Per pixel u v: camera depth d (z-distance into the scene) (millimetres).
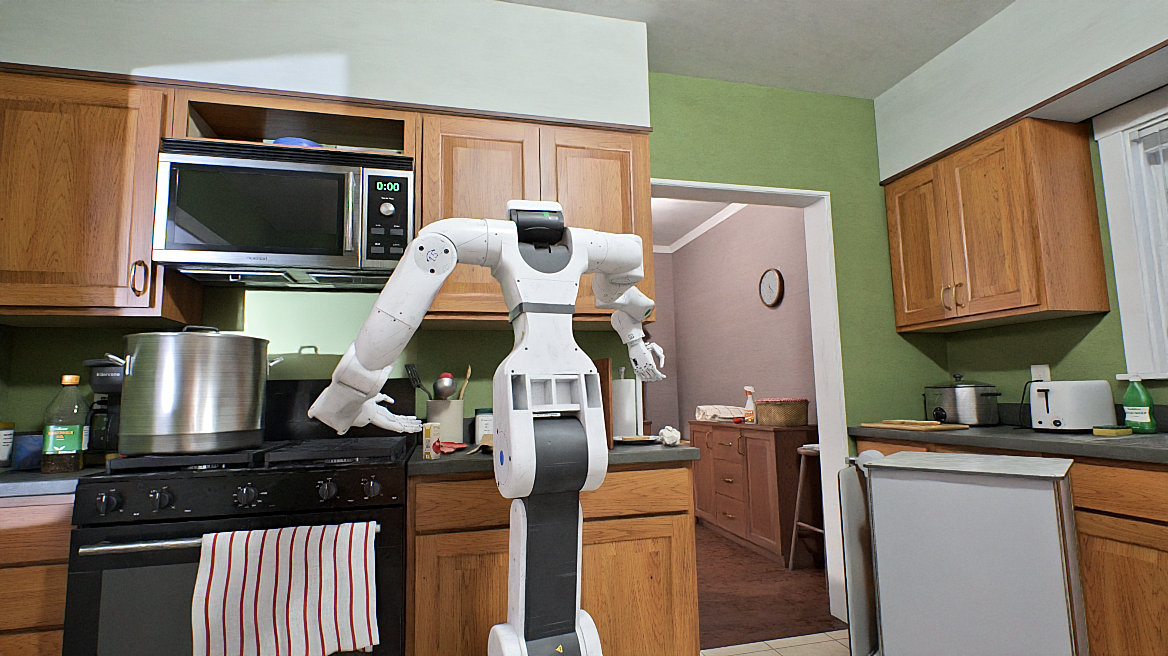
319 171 1853
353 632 1391
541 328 1149
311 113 1960
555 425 1108
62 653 1307
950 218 2486
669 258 6362
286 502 1459
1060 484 1424
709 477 4439
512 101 2115
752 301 4705
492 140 2080
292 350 2133
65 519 1406
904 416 2774
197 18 1877
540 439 1072
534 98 2138
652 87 2635
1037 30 2129
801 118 2821
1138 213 2090
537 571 1099
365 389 1103
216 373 1559
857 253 2813
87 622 1325
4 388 1889
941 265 2530
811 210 2903
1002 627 1401
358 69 1988
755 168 2723
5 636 1352
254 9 1925
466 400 2271
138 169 1781
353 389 1125
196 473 1422
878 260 2840
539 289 1167
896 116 2793
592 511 1731
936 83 2566
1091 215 2206
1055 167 2187
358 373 1085
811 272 2901
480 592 1627
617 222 2160
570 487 1106
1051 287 2114
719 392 5261
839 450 2690
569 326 1174
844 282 2775
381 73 2007
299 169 1838
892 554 1580
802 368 4044
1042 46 2111
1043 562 1355
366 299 2218
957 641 1463
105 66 1795
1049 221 2148
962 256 2428
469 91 2078
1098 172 2218
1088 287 2160
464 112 2056
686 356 5982
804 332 4024
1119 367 2146
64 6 1785
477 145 2062
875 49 2510
